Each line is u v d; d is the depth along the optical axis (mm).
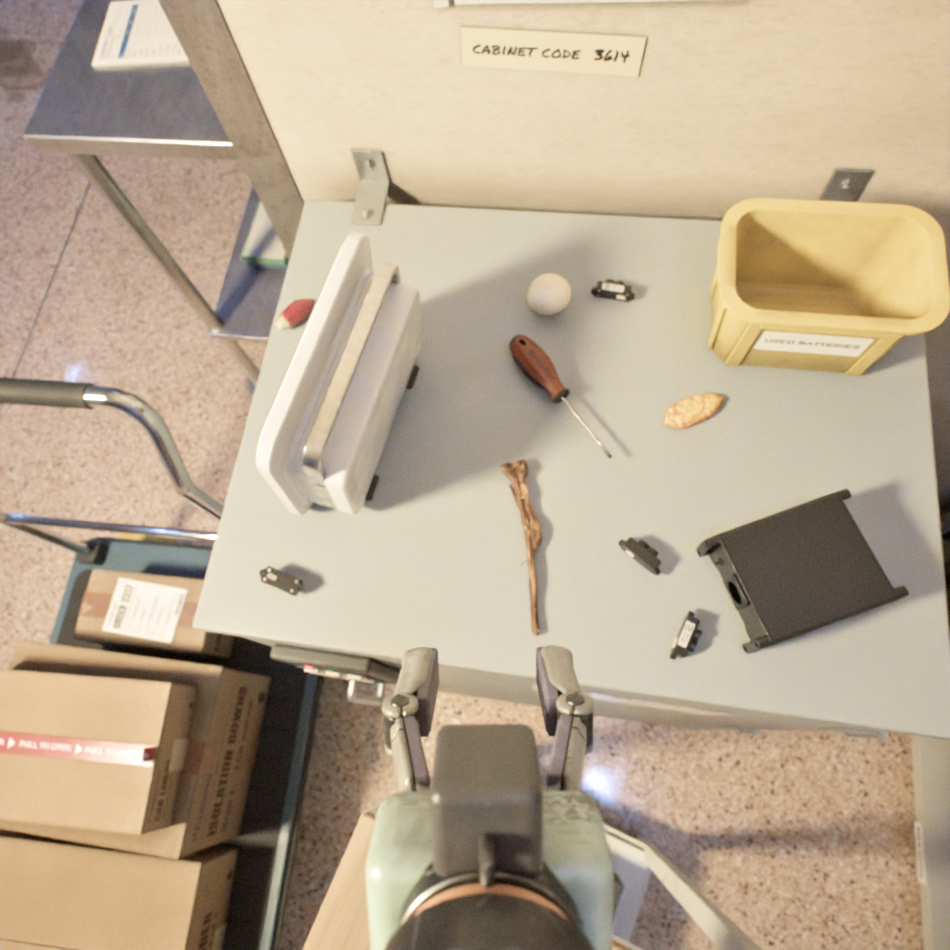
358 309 562
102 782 1079
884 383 624
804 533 544
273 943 1300
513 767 147
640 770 1506
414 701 228
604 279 689
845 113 598
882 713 534
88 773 1086
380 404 564
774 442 615
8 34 2536
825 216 577
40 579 1796
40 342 2052
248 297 1668
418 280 711
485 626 586
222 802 1263
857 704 537
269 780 1382
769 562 539
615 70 590
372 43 602
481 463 636
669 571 586
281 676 1449
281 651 705
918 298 559
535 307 658
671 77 590
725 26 542
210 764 1201
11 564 1819
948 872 1272
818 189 681
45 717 1123
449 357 677
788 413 623
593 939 151
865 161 642
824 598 526
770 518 551
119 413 1942
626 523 604
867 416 615
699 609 573
